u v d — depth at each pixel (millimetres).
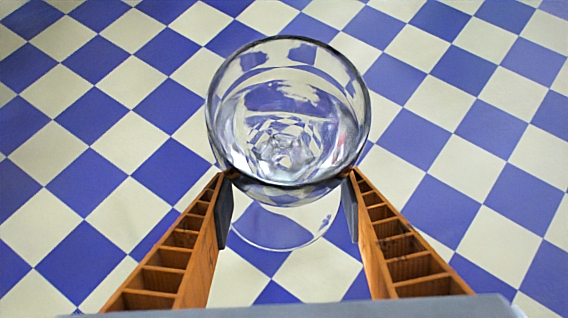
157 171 339
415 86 377
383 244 123
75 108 369
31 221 319
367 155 344
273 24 416
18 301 291
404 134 353
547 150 344
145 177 336
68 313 287
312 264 301
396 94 373
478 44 401
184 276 114
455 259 302
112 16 424
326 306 70
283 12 424
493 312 67
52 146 351
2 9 430
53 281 297
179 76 386
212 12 425
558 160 340
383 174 335
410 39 405
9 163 344
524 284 293
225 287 294
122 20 421
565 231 311
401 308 69
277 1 432
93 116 365
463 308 68
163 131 357
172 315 71
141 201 326
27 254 307
